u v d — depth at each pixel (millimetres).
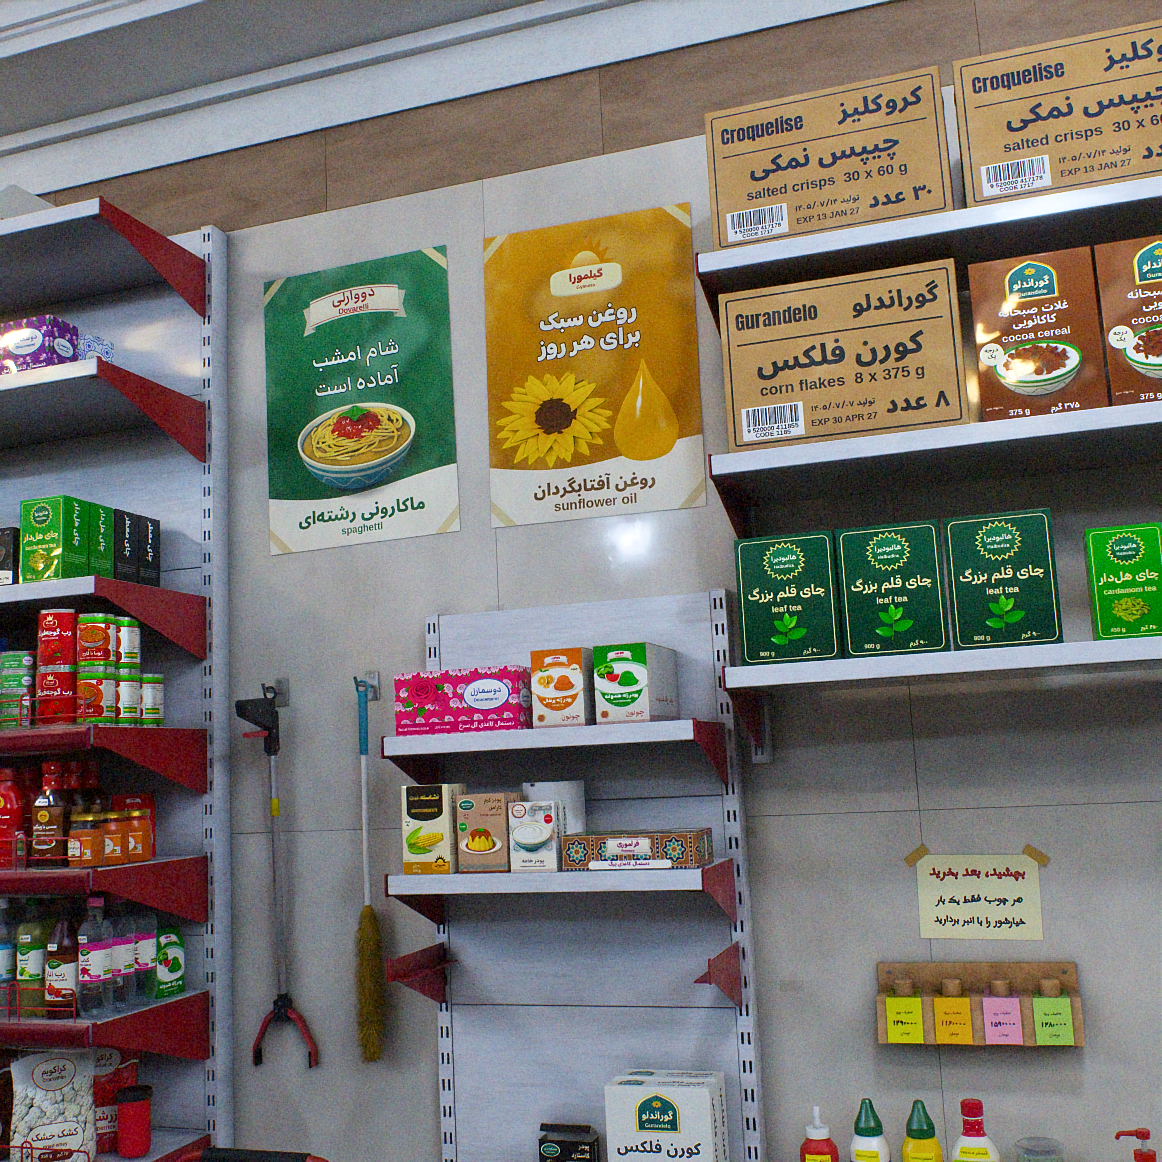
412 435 2720
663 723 2159
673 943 2348
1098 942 2173
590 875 2166
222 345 2885
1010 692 2270
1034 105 2045
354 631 2707
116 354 2931
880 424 2070
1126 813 2185
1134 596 1906
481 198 2743
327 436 2787
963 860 2259
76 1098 2415
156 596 2599
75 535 2522
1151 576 1903
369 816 2641
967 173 2067
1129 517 2244
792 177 2166
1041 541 1960
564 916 2420
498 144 2746
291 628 2757
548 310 2655
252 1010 2671
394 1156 2529
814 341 2120
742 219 2187
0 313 3044
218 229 2912
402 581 2686
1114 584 1918
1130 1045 2136
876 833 2314
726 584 2462
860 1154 2134
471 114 2777
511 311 2682
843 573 2052
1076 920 2188
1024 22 2415
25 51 2791
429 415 2713
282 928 2641
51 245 2678
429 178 2790
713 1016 2307
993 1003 2149
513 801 2288
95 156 3087
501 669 2286
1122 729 2204
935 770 2294
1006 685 2274
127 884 2430
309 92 2908
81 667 2438
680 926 2348
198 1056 2586
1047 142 2030
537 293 2668
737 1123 2270
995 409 2008
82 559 2536
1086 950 2177
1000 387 2010
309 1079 2609
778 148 2181
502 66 2754
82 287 2912
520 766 2487
